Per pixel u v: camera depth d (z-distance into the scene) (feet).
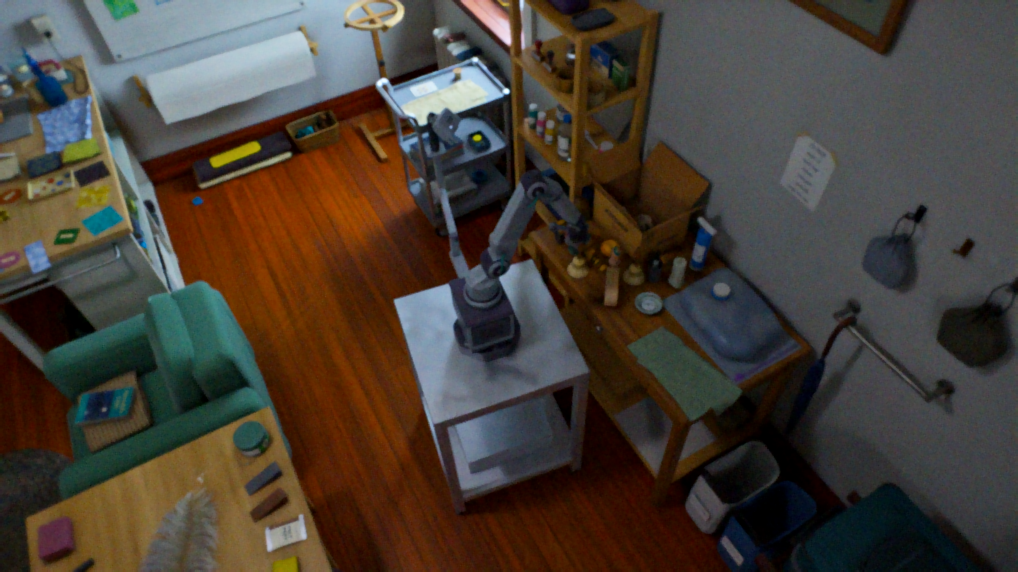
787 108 6.568
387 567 8.571
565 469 9.331
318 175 13.421
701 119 7.782
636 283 8.198
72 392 8.603
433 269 11.745
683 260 7.952
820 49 5.956
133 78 11.835
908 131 5.522
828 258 6.892
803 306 7.527
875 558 5.984
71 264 8.648
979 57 4.797
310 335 10.926
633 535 8.728
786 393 8.471
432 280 11.586
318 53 13.310
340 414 9.989
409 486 9.247
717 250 8.541
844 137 6.109
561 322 7.806
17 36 10.626
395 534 8.834
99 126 9.936
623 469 9.304
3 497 9.320
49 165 9.326
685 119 8.043
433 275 11.659
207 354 7.682
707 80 7.423
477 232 12.280
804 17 5.969
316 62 13.414
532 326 7.783
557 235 8.595
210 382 7.744
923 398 6.169
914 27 5.127
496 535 8.784
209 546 6.362
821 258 6.980
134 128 12.485
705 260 8.431
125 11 11.051
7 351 10.914
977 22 4.715
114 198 8.920
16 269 8.188
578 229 6.833
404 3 13.518
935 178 5.478
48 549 6.250
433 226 11.815
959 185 5.320
